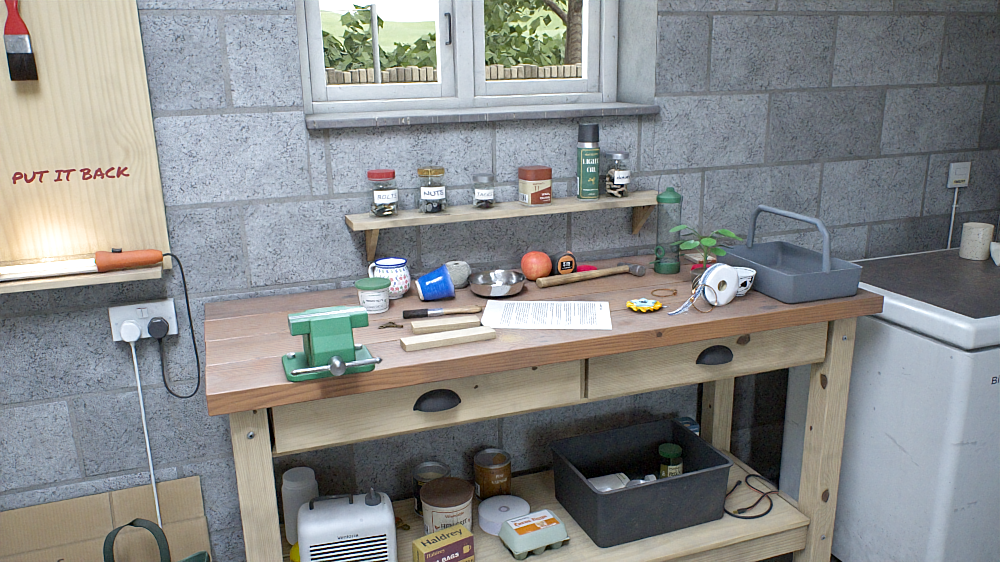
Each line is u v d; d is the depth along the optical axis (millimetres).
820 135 2536
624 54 2445
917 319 1960
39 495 1993
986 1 2630
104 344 1955
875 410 2122
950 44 2622
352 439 1627
